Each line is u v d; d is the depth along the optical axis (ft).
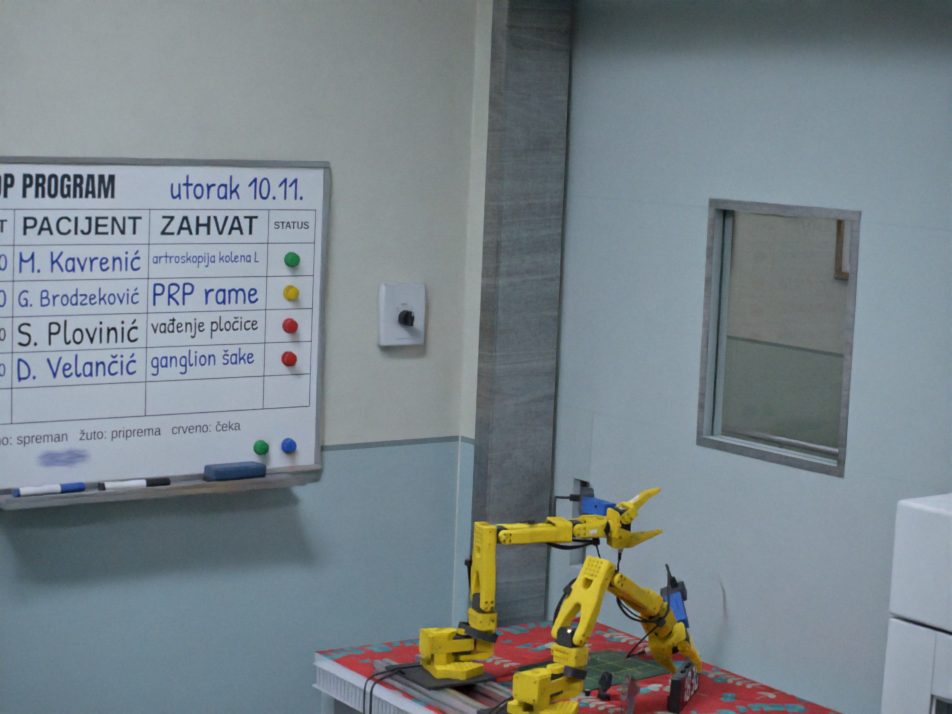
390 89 12.085
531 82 12.297
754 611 11.352
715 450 11.579
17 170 10.608
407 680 10.494
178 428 11.423
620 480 12.298
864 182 10.531
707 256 11.565
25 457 10.846
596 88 12.342
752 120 11.216
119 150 11.020
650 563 12.091
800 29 10.869
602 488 12.444
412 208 12.295
